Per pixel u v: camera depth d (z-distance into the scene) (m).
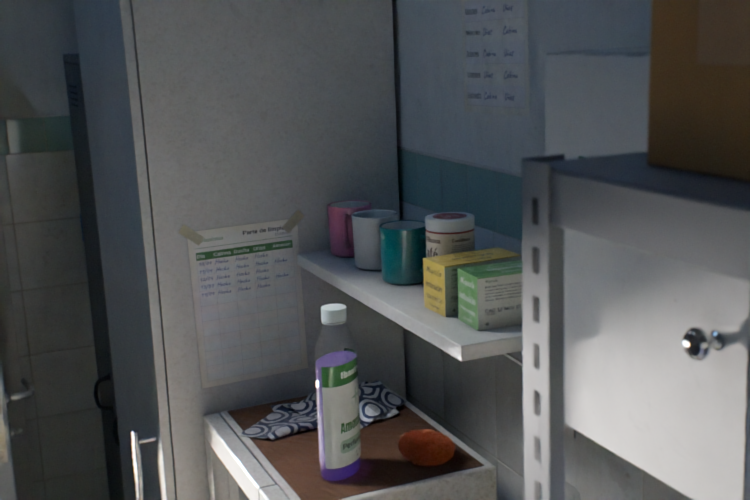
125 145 1.901
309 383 2.046
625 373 1.190
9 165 3.085
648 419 1.162
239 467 1.701
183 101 1.841
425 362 2.062
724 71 0.670
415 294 1.627
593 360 1.246
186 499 1.987
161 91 1.823
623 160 0.786
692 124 0.705
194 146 1.864
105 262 2.319
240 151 1.900
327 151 1.970
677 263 1.082
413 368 2.121
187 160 1.864
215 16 1.837
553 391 0.846
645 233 0.670
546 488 0.822
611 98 1.150
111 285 2.280
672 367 1.111
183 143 1.855
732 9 0.657
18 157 3.091
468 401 1.908
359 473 1.633
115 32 1.840
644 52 1.123
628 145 1.133
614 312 1.194
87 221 2.881
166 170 1.852
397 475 1.621
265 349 1.993
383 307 1.591
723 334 1.033
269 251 1.958
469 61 1.746
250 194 1.923
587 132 1.199
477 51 1.717
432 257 1.537
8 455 2.423
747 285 0.994
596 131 1.183
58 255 3.189
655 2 0.727
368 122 1.993
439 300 1.505
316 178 1.971
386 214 1.836
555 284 0.826
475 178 1.776
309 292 2.009
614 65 1.139
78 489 3.354
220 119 1.874
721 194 0.627
